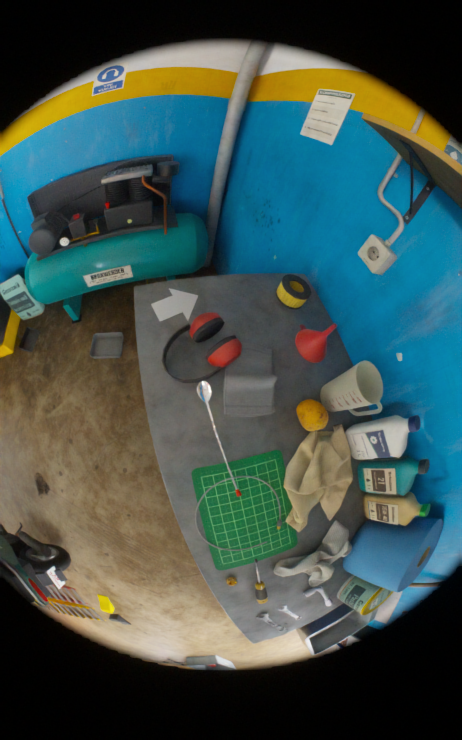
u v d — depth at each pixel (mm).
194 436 409
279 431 446
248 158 771
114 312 1454
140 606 445
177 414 422
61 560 379
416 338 335
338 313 601
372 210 339
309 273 691
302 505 346
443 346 257
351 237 452
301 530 340
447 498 159
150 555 767
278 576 267
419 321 318
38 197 566
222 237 1485
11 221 547
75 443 996
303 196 564
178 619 424
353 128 197
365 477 387
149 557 756
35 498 686
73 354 1241
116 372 1268
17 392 979
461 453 170
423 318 304
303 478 382
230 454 406
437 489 211
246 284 622
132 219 892
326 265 594
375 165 239
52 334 1256
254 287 623
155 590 596
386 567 136
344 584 223
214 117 583
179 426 412
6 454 728
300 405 447
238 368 475
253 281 634
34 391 1039
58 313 1342
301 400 490
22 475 723
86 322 1368
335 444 446
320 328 608
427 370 310
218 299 573
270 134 520
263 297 611
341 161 331
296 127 376
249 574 268
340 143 283
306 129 346
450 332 231
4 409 874
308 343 528
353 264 483
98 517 812
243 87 307
